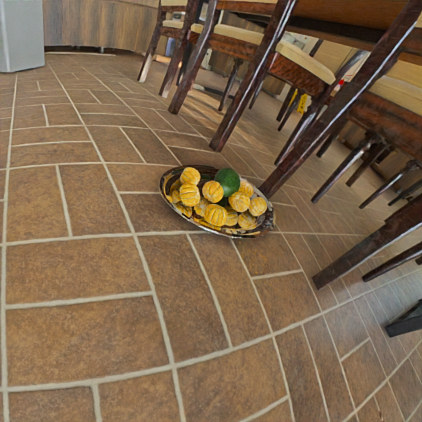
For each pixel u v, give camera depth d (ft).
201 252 1.366
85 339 1.121
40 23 3.355
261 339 1.033
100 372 1.035
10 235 1.467
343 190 2.167
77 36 5.758
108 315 1.179
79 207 1.579
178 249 1.381
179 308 1.177
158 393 0.961
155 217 1.525
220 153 2.121
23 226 1.502
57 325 1.163
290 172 1.325
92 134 2.172
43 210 1.572
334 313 1.031
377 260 1.281
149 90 3.373
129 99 2.926
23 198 1.645
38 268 1.336
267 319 1.091
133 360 1.054
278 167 1.425
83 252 1.383
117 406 0.948
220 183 1.513
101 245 1.406
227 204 1.623
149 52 3.057
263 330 1.059
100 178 1.752
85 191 1.668
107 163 1.869
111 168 1.828
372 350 0.792
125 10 4.651
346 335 0.917
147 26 5.113
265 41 0.912
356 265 0.785
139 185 1.709
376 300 1.011
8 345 1.116
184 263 1.325
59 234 1.458
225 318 1.125
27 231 1.479
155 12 4.535
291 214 1.619
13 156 1.962
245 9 0.881
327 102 1.698
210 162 1.978
